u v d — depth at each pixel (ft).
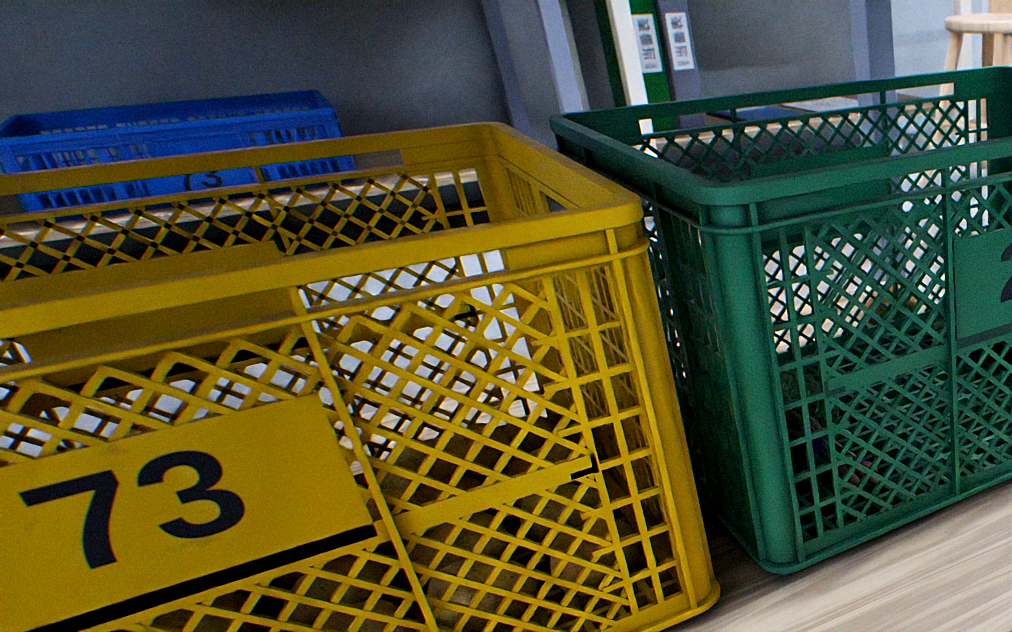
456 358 1.570
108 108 6.133
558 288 2.406
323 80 7.259
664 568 2.001
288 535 1.510
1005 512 2.496
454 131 2.396
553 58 6.361
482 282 1.530
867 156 3.207
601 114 2.605
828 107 8.830
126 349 1.277
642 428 2.146
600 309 2.155
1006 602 2.154
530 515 1.761
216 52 6.805
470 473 2.373
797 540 2.192
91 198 5.444
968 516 2.481
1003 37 7.538
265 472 1.455
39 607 1.341
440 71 7.721
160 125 5.496
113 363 1.289
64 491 1.306
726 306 1.902
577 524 2.228
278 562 1.516
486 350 2.659
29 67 6.246
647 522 2.396
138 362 2.175
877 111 3.880
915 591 2.195
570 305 2.353
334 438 1.498
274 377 4.836
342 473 1.525
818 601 2.167
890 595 2.183
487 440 1.655
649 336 1.779
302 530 1.521
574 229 1.590
